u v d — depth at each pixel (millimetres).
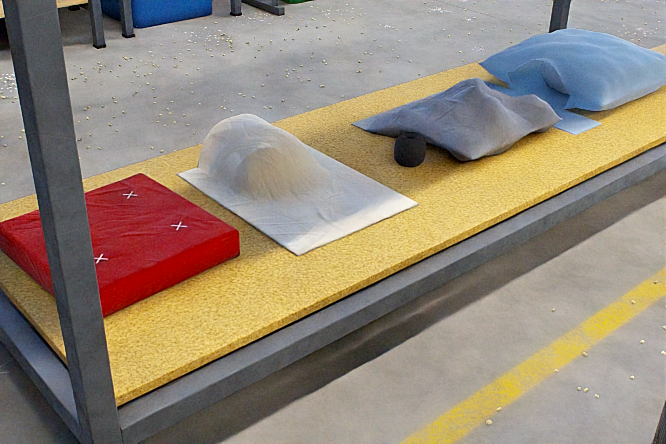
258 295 1284
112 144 2187
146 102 2455
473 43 3043
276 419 1295
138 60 2790
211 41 2991
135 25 3101
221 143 1626
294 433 1269
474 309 1567
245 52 2888
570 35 2144
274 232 1445
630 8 3551
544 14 3424
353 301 1309
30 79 784
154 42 2967
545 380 1391
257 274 1336
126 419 1064
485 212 1537
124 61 2778
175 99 2481
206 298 1274
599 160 1751
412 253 1404
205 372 1150
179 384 1126
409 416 1308
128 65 2743
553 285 1645
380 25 3215
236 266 1355
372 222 1487
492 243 1479
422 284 1380
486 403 1338
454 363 1425
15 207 1512
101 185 1597
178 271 1287
